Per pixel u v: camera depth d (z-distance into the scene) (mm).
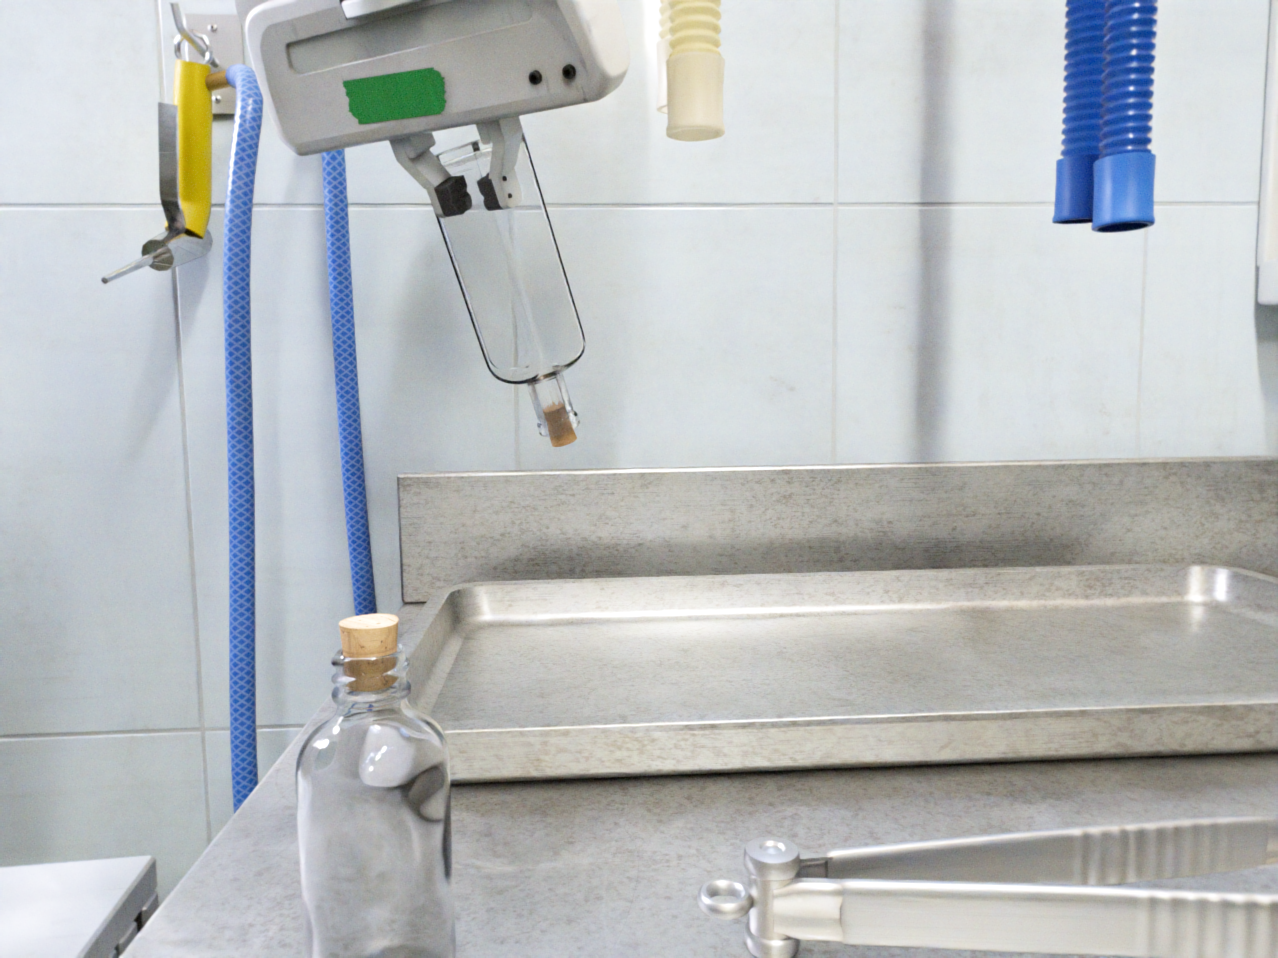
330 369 695
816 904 254
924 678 491
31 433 686
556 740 368
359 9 425
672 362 711
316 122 483
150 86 668
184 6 664
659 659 532
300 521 705
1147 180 458
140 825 720
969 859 275
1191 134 720
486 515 695
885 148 706
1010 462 718
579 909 285
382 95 460
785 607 632
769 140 699
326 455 701
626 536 704
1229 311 735
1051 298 725
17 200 670
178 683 711
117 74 666
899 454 730
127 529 697
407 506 691
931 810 348
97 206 674
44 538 694
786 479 707
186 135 633
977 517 720
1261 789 362
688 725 361
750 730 372
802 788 368
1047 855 279
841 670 507
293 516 704
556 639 578
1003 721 379
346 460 663
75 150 669
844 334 717
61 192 671
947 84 704
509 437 709
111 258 677
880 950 262
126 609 703
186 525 700
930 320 721
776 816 344
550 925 277
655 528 705
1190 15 711
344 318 649
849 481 711
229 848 326
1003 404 731
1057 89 710
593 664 524
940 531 719
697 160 697
